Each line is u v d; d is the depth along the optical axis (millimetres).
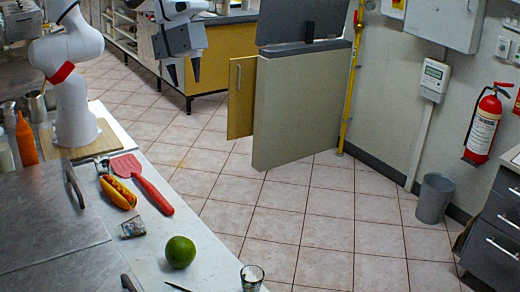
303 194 2740
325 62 2833
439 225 2493
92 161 1308
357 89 3000
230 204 2603
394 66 2667
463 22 2022
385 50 2691
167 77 3745
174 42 927
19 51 2184
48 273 797
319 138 3158
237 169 2963
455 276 2089
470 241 1924
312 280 2070
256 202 2640
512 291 1742
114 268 838
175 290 856
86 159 1294
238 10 3675
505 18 1906
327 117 3104
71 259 845
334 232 2415
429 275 2103
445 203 2407
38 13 2575
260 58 2585
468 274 2099
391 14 2489
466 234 1962
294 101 2827
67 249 871
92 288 780
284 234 2382
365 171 3030
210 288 870
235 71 2645
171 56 947
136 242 979
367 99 2946
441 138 2505
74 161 1277
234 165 3007
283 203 2643
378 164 3002
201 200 2620
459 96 2317
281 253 2241
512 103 2029
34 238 886
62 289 765
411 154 2741
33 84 1861
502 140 2139
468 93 2259
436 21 2164
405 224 2498
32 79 1923
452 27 2090
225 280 895
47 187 1070
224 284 884
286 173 2952
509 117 2067
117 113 3660
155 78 4476
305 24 2700
